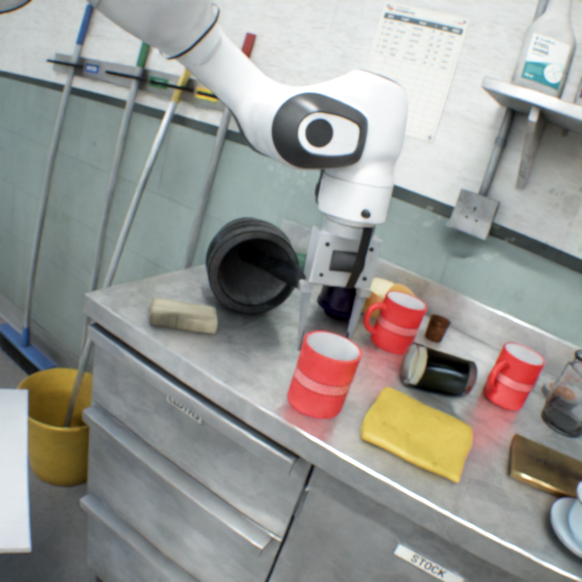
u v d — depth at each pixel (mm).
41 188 1873
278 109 523
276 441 664
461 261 1100
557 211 968
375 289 1056
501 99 862
